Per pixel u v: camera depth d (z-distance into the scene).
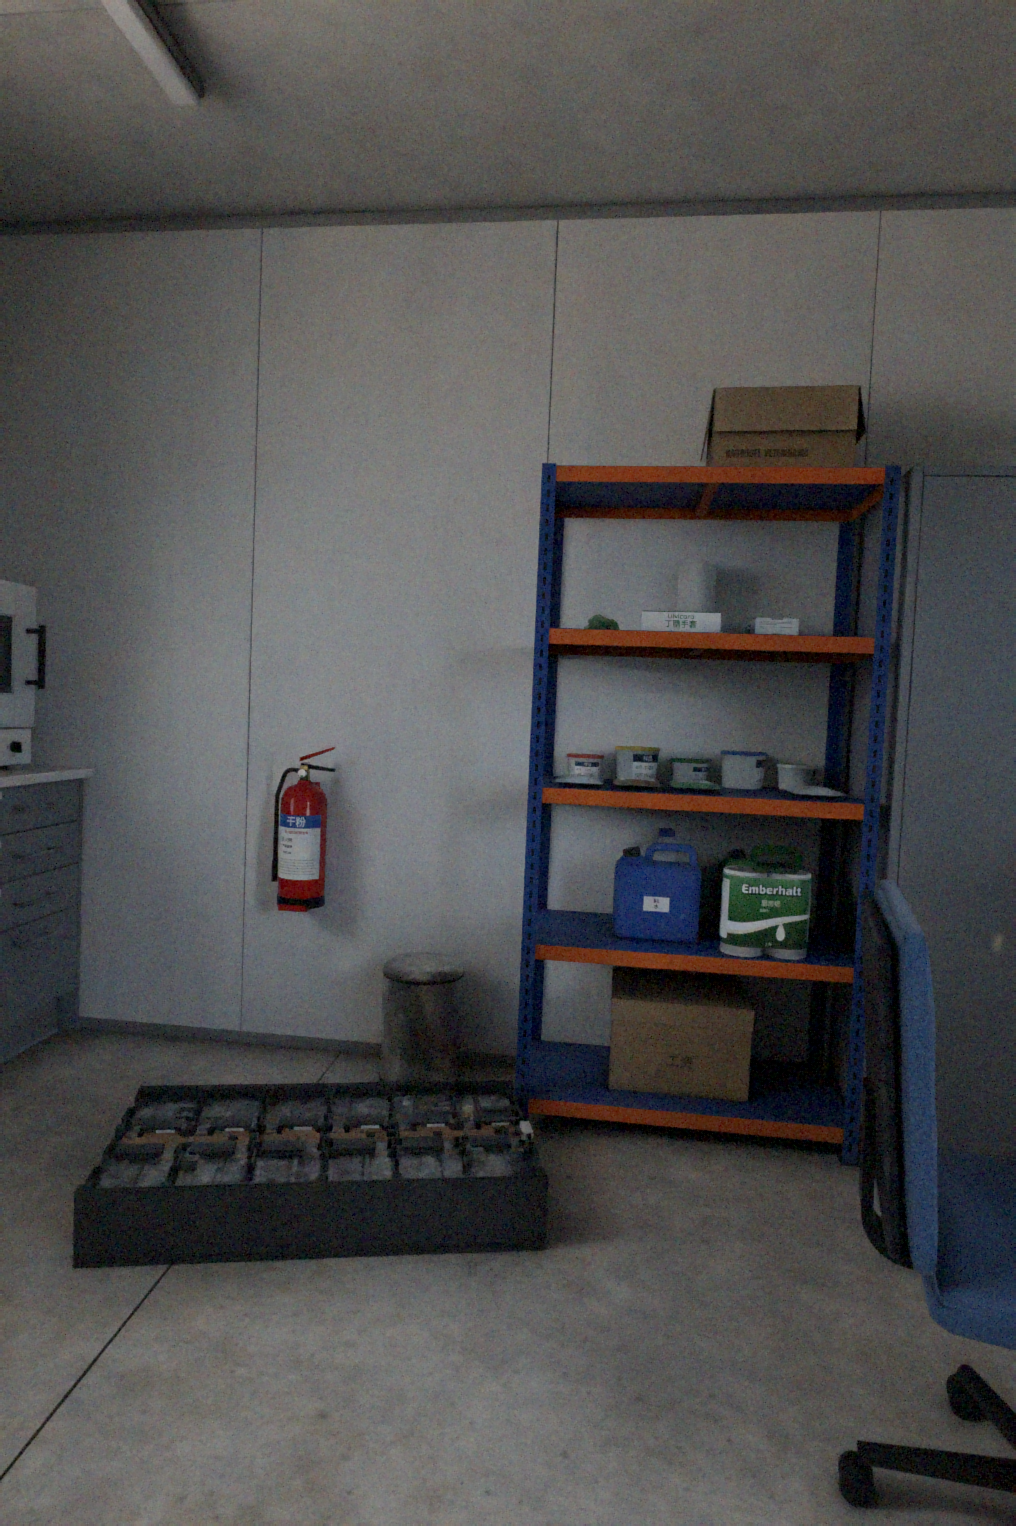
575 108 2.327
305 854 2.801
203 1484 1.320
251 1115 2.203
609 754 2.832
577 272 2.777
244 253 2.908
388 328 2.859
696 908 2.497
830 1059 2.777
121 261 2.962
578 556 2.816
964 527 2.243
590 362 2.784
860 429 2.407
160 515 2.985
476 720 2.881
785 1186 2.236
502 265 2.805
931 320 2.653
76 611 3.038
